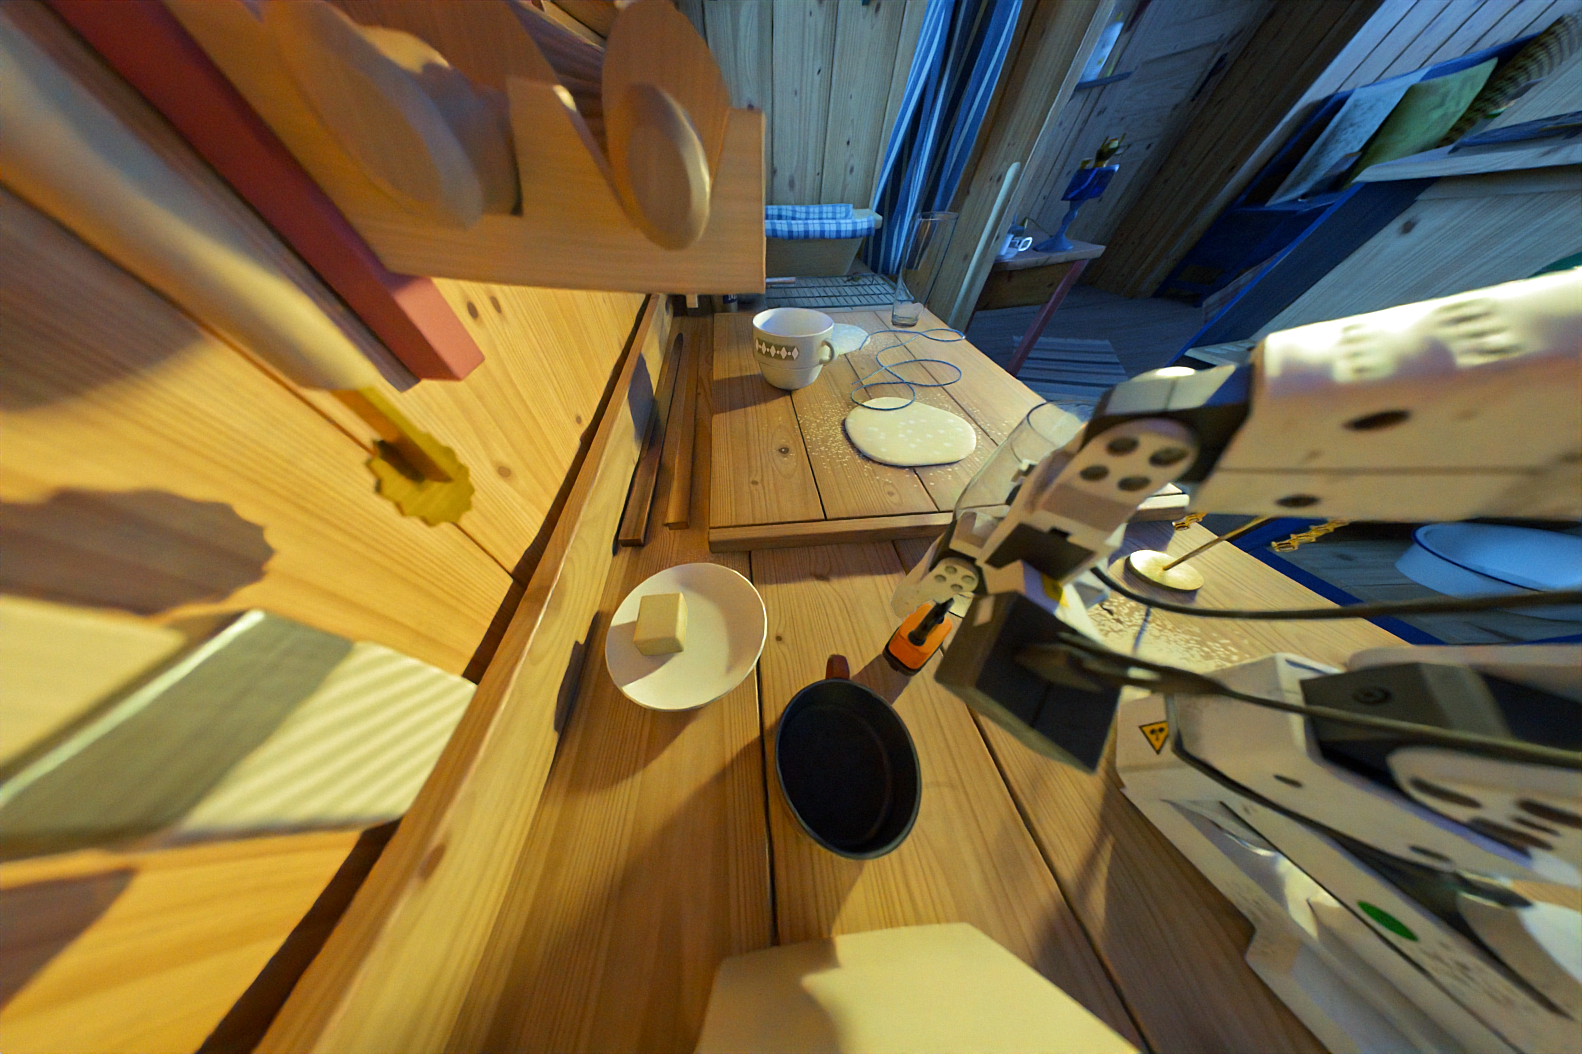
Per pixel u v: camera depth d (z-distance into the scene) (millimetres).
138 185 85
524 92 134
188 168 141
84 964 118
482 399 232
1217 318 1374
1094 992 183
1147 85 3028
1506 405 86
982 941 166
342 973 139
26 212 118
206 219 90
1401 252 1247
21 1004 113
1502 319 98
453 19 159
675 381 601
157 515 121
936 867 201
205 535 127
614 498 355
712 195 151
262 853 139
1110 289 3567
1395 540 1301
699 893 193
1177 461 111
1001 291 1482
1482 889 144
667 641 251
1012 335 2996
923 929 179
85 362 117
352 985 138
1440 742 120
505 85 167
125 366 122
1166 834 216
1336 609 113
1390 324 108
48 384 113
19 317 113
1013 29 991
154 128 138
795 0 957
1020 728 114
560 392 335
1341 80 2756
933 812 215
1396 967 178
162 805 80
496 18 158
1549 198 1127
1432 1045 174
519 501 255
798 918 188
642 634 251
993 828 213
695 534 364
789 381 508
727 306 807
